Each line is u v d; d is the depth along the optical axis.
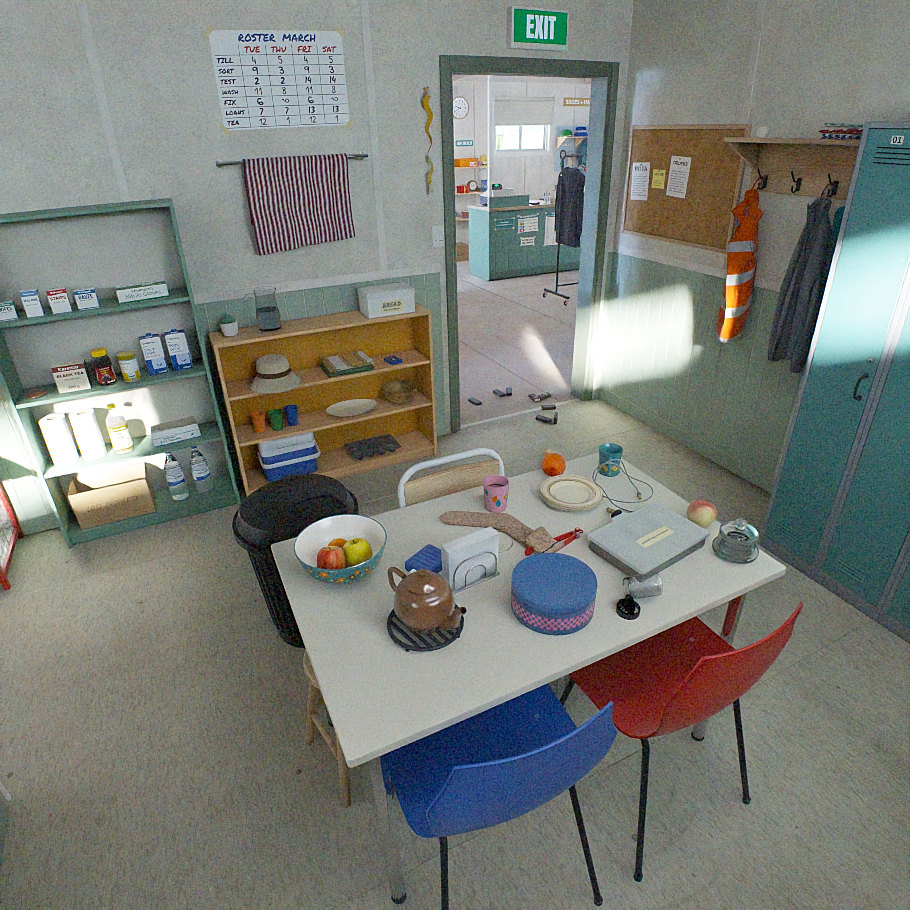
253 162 2.687
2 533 2.902
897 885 1.480
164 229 2.700
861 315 2.104
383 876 1.565
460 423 4.049
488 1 2.887
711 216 3.094
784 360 2.921
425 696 1.209
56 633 2.383
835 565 2.433
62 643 2.334
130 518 2.985
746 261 2.865
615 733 1.203
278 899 1.515
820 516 2.449
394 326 3.419
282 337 2.926
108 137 2.456
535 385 4.617
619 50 3.297
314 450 3.307
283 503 2.079
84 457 2.827
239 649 2.301
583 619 1.347
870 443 2.184
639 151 3.435
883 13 2.140
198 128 2.595
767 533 2.723
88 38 2.280
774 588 2.526
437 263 3.375
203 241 2.803
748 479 3.295
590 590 1.354
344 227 2.996
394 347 3.476
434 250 3.338
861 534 2.297
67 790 1.782
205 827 1.686
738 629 2.326
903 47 2.112
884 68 2.192
